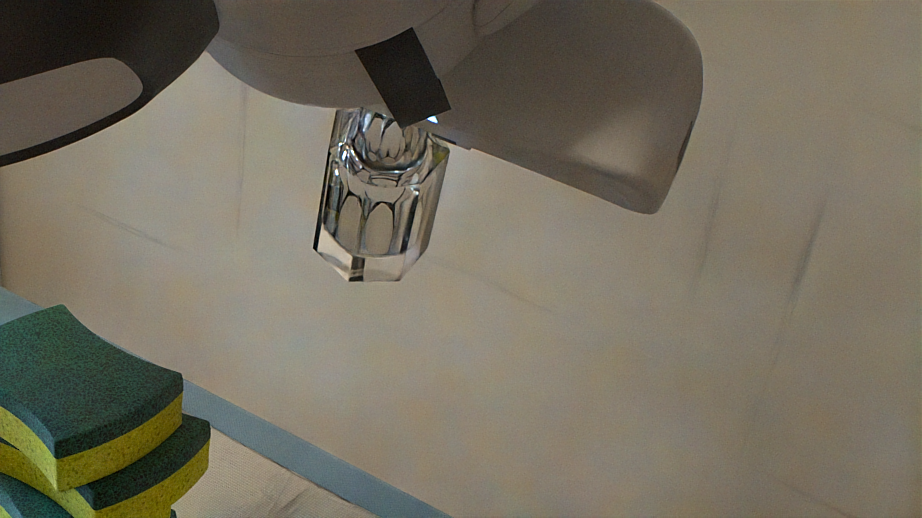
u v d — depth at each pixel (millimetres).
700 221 660
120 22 240
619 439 761
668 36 352
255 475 803
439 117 368
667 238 678
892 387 628
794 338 654
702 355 697
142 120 891
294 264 865
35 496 621
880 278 606
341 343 872
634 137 355
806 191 612
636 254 695
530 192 721
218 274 916
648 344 717
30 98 258
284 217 851
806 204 615
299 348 899
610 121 354
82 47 241
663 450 743
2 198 1029
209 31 270
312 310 875
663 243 681
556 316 750
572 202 707
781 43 584
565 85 356
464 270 778
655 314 705
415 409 857
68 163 960
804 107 592
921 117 555
